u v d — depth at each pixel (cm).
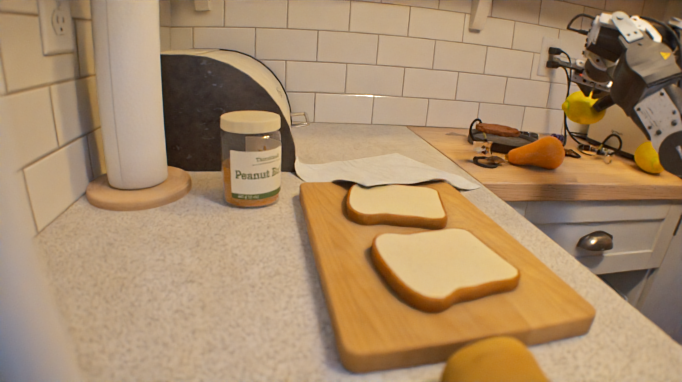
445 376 21.5
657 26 64.3
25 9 34.3
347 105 101.2
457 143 90.1
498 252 37.4
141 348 25.3
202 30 89.3
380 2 92.6
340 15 92.6
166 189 49.6
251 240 41.5
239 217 46.6
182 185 51.3
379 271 33.1
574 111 73.4
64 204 44.1
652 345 27.3
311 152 74.9
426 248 35.0
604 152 86.2
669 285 86.7
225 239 41.3
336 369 25.3
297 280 35.1
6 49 32.0
